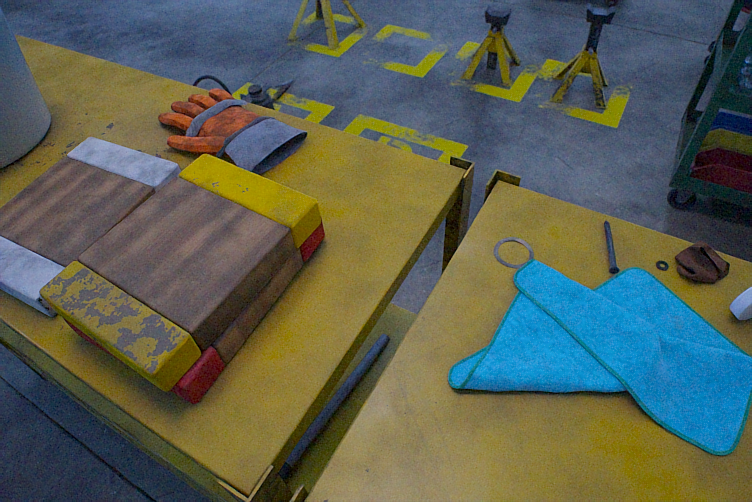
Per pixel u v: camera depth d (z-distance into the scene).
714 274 0.545
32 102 0.767
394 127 2.320
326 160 0.727
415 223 0.635
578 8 3.025
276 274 0.548
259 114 0.814
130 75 0.928
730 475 0.417
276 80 2.656
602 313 0.517
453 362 0.507
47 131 0.825
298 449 0.850
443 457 0.446
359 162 0.719
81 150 0.714
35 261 0.576
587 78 2.507
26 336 0.556
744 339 0.501
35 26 3.369
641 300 0.538
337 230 0.635
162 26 3.195
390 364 0.510
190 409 0.489
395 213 0.649
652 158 2.085
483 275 0.576
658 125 2.229
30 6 3.625
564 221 0.623
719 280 0.551
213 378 0.501
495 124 2.294
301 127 0.783
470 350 0.514
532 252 0.593
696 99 1.958
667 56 2.614
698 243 0.575
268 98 2.155
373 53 2.782
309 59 2.781
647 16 2.922
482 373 0.478
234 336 0.512
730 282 0.548
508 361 0.493
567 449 0.443
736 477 0.416
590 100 2.380
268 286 0.541
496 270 0.579
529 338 0.514
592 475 0.427
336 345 0.528
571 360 0.490
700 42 2.701
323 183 0.694
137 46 3.034
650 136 2.181
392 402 0.483
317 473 0.843
